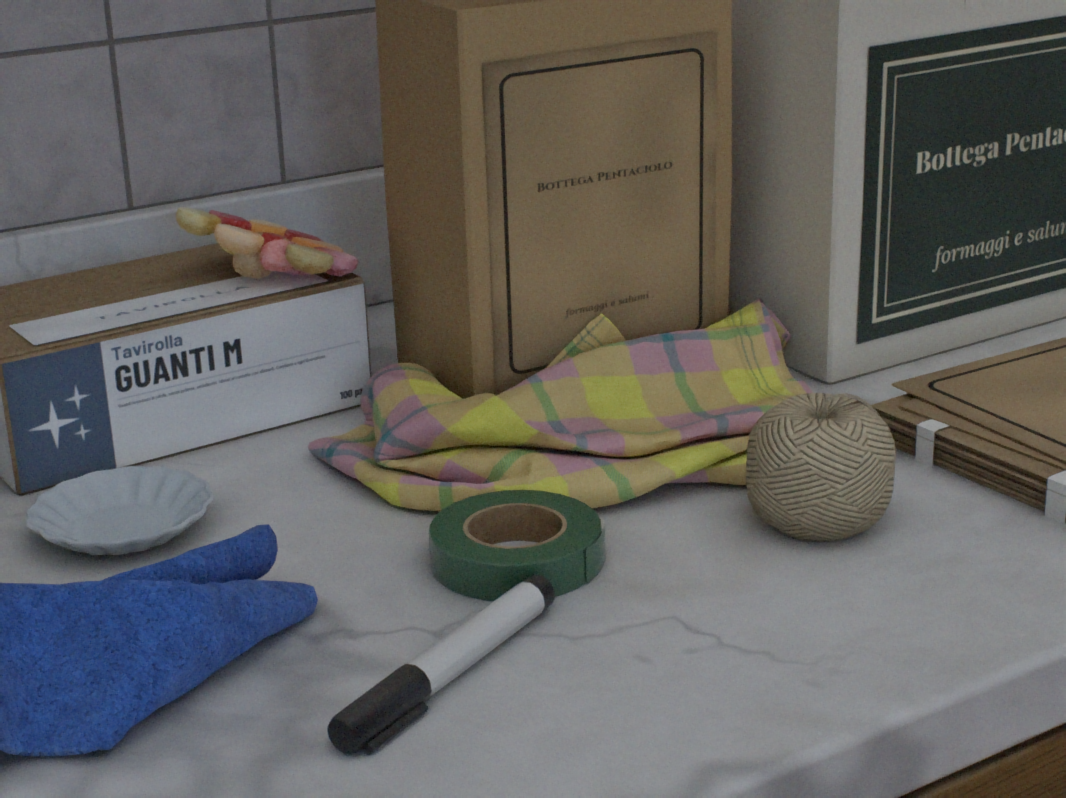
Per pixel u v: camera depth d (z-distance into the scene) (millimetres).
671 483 880
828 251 972
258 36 1075
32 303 942
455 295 933
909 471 885
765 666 708
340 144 1128
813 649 720
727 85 960
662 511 849
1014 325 1071
